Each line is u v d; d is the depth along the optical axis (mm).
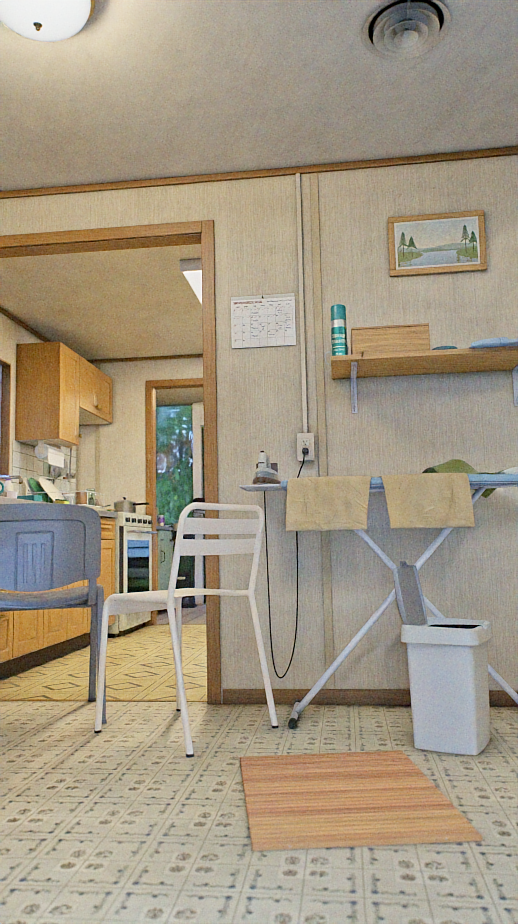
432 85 2602
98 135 2867
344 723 2558
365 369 2856
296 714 2613
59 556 2595
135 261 4120
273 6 2208
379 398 2981
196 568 7943
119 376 6197
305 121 2800
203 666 3835
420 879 1372
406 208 3061
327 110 2734
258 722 2598
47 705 2966
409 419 2956
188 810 1750
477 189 3032
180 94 2620
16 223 3285
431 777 1958
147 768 2088
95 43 2352
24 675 3693
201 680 3435
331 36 2342
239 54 2416
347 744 2291
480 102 2710
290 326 3059
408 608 2356
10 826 1680
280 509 2980
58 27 2124
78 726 2602
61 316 5062
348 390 3002
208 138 2901
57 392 5007
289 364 3047
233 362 3079
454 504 2499
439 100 2691
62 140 2897
